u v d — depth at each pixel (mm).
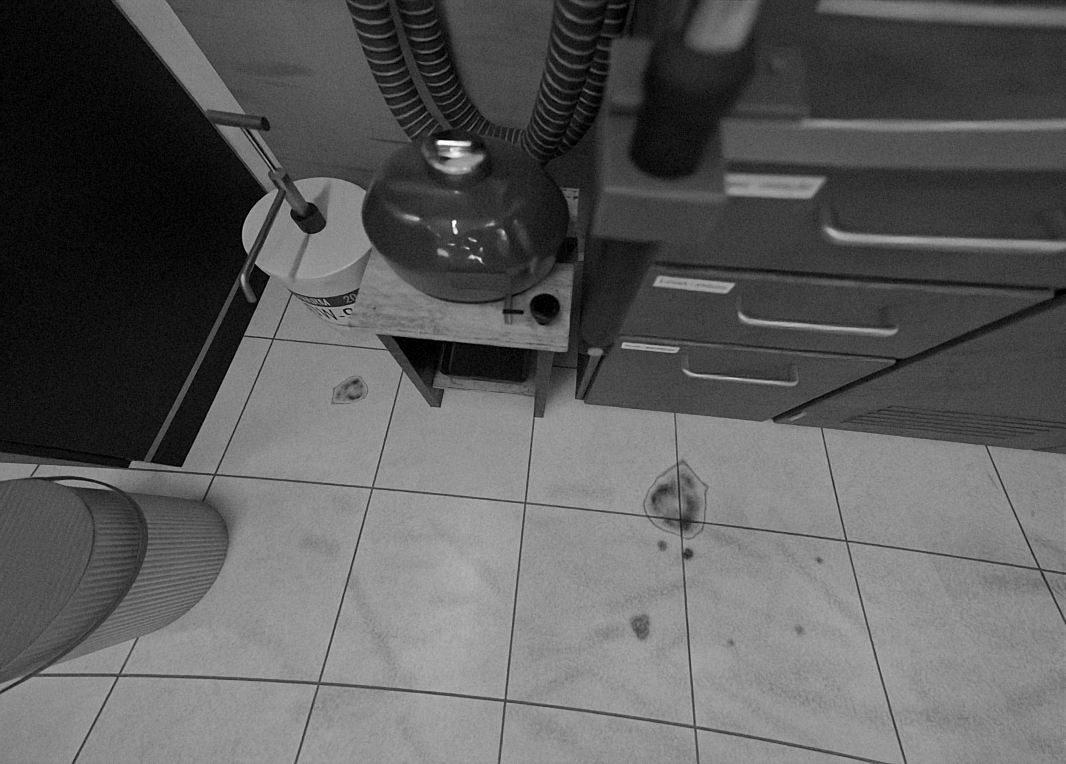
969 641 959
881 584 996
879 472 1101
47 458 827
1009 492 1091
